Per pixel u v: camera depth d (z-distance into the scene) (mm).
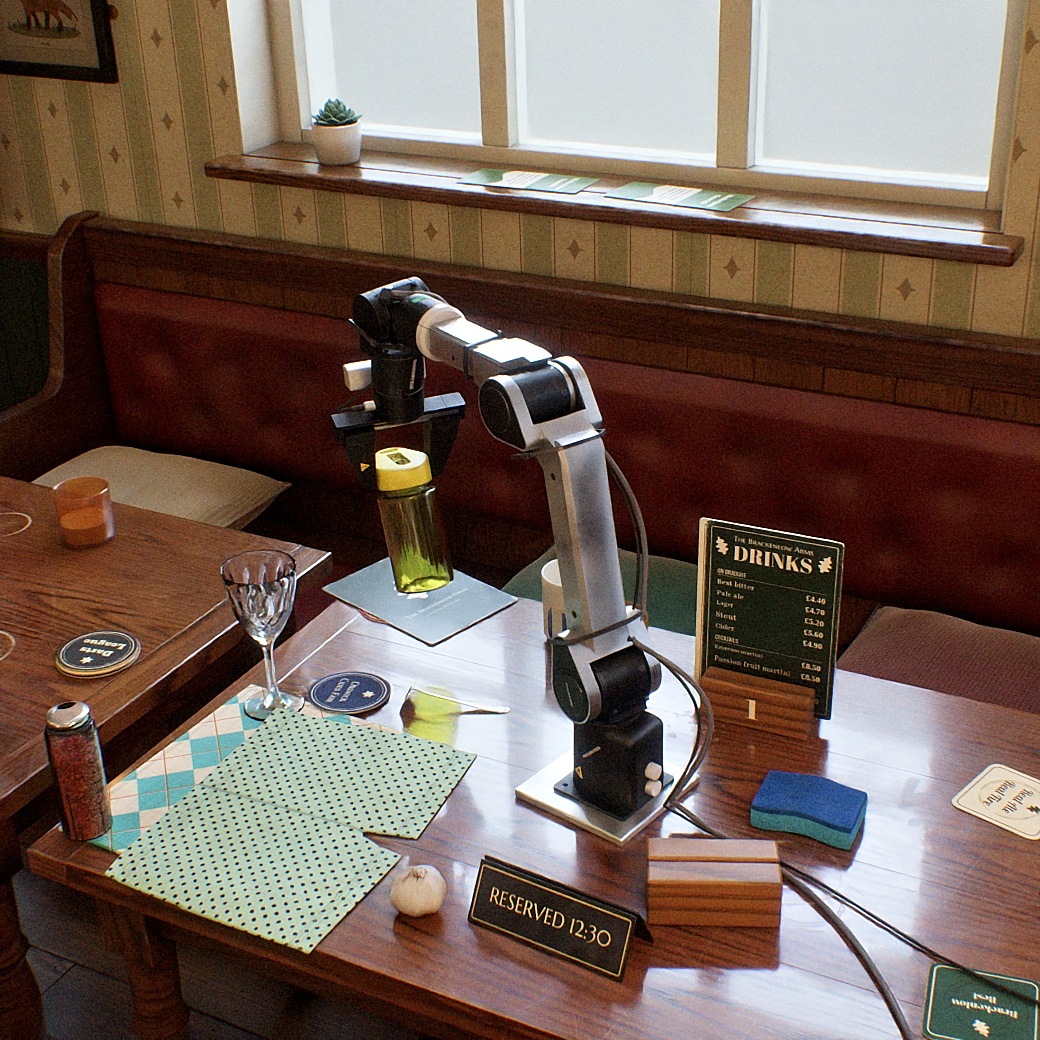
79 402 2952
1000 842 1523
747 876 1410
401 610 1959
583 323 2453
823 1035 1305
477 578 2719
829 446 2312
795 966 1379
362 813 1582
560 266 2530
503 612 1952
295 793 1616
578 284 2457
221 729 1730
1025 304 2204
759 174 2427
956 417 2224
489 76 2578
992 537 2250
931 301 2266
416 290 1673
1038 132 2105
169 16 2695
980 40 2231
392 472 1787
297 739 1703
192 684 1999
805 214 2301
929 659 2112
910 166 2348
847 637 2474
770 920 1418
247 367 2789
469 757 1671
